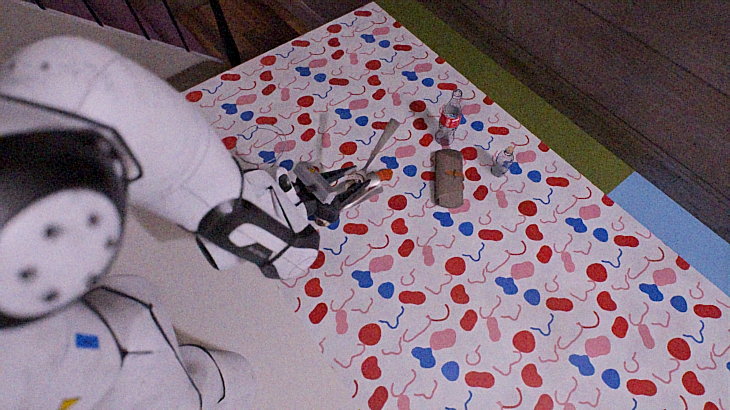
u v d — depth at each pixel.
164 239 0.907
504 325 0.825
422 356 0.793
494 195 0.976
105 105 0.261
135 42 1.564
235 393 0.680
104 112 0.261
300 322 0.822
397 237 0.918
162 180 0.329
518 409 0.750
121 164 0.255
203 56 1.821
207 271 0.872
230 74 1.160
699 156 0.872
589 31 0.920
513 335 0.816
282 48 1.216
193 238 0.909
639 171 1.010
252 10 2.521
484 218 0.945
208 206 0.383
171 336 0.483
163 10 2.226
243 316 0.826
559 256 0.901
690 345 0.812
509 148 0.921
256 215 0.421
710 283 0.876
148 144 0.297
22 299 0.186
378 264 0.885
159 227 0.921
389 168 1.010
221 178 0.383
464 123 1.085
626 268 0.890
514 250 0.907
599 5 0.871
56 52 0.255
